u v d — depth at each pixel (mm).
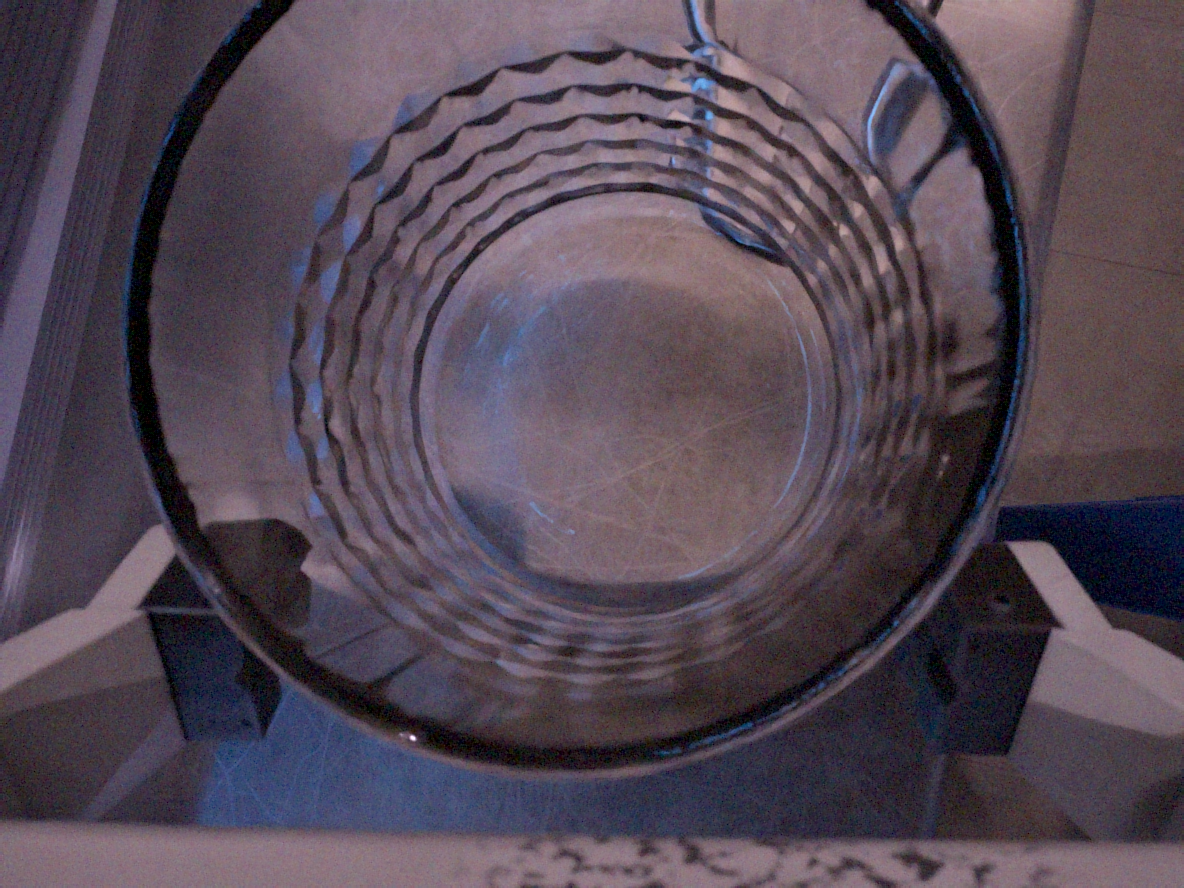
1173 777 78
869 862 54
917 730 158
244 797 167
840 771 158
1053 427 1030
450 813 164
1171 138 1042
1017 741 93
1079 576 365
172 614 86
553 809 162
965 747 94
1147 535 310
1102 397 1028
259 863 53
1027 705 90
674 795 160
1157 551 304
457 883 52
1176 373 1023
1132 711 80
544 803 162
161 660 89
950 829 1009
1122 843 56
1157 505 303
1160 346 1027
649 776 161
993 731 93
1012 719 92
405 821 164
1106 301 1035
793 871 53
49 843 54
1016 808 1004
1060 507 382
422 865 53
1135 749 80
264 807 166
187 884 51
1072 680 85
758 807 159
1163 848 55
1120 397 1026
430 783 164
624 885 52
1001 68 165
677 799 160
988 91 165
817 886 52
